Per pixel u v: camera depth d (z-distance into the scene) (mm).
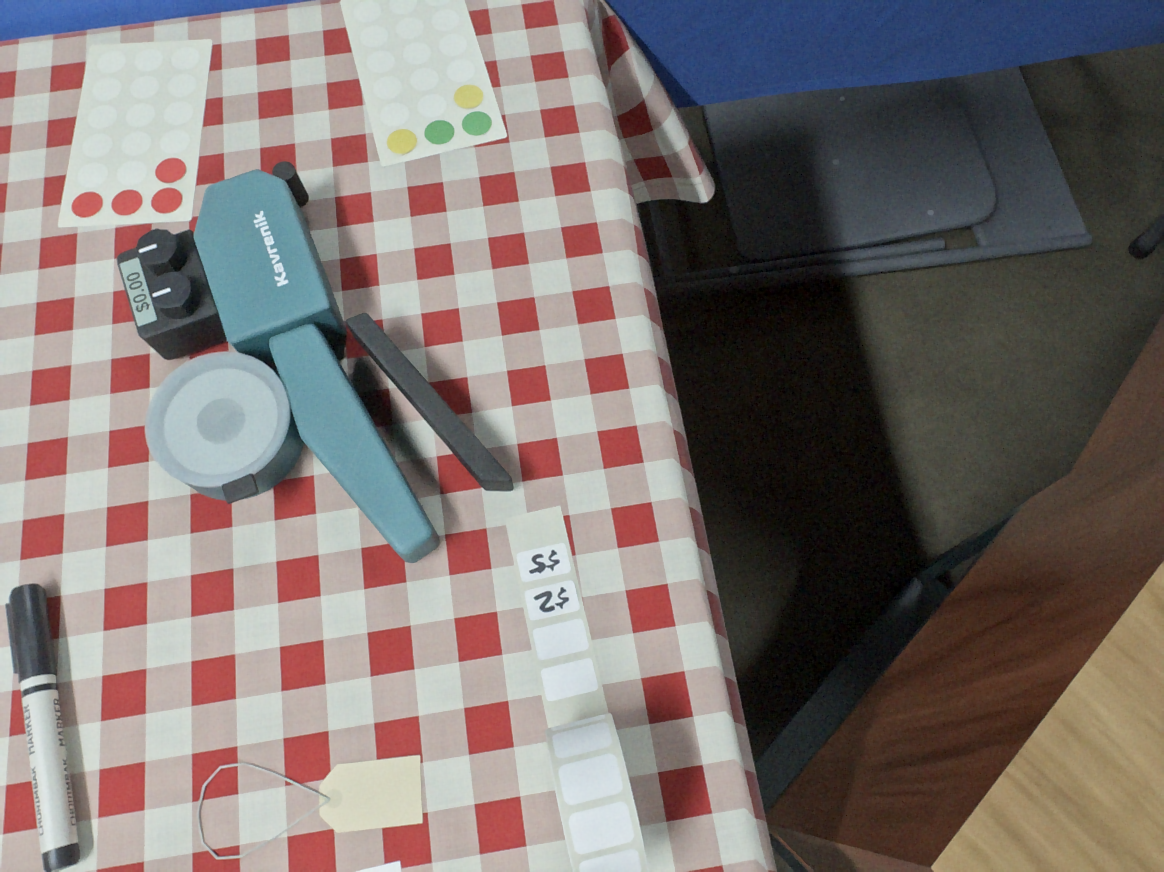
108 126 574
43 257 540
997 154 1424
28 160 566
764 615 1195
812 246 1363
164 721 445
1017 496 1250
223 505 484
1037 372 1316
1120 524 515
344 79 586
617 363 512
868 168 1399
